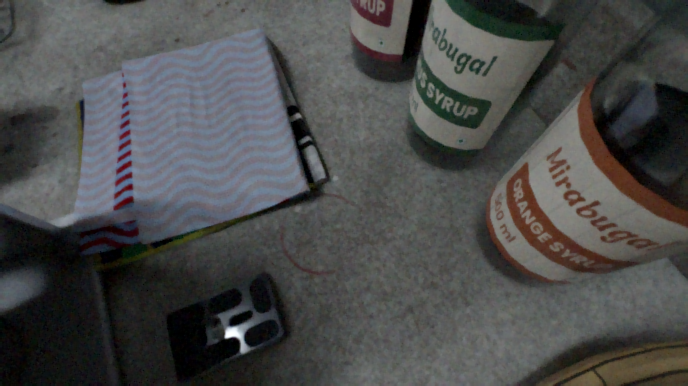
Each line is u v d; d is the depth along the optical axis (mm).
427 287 206
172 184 222
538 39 131
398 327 197
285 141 225
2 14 315
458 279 207
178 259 215
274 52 289
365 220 224
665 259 211
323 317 199
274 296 199
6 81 280
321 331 196
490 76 151
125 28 304
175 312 192
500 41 135
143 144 236
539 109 252
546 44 134
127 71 259
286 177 218
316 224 224
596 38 194
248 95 251
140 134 240
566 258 147
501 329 195
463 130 189
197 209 218
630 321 196
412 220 224
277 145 226
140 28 304
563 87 226
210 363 181
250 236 221
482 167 240
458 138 197
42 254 210
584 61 206
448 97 174
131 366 190
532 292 204
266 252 216
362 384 185
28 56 292
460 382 184
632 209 106
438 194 232
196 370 180
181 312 192
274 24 304
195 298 205
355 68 280
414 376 186
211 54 263
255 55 260
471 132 189
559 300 201
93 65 286
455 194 231
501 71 147
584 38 200
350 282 208
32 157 249
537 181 140
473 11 132
